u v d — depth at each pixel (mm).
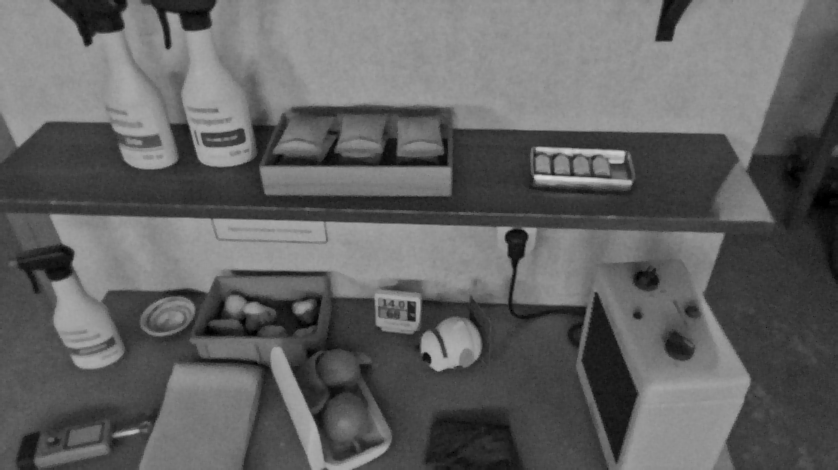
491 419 1031
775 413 2077
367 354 1140
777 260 2650
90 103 1025
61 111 1038
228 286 1203
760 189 3042
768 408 2092
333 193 867
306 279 1189
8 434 2066
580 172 863
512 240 1049
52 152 971
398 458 980
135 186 896
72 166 939
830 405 2097
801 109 3114
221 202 863
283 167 845
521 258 1070
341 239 1164
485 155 943
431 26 911
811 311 2424
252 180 902
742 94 942
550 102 970
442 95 975
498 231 1072
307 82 977
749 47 899
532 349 1143
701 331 838
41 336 2393
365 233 1151
